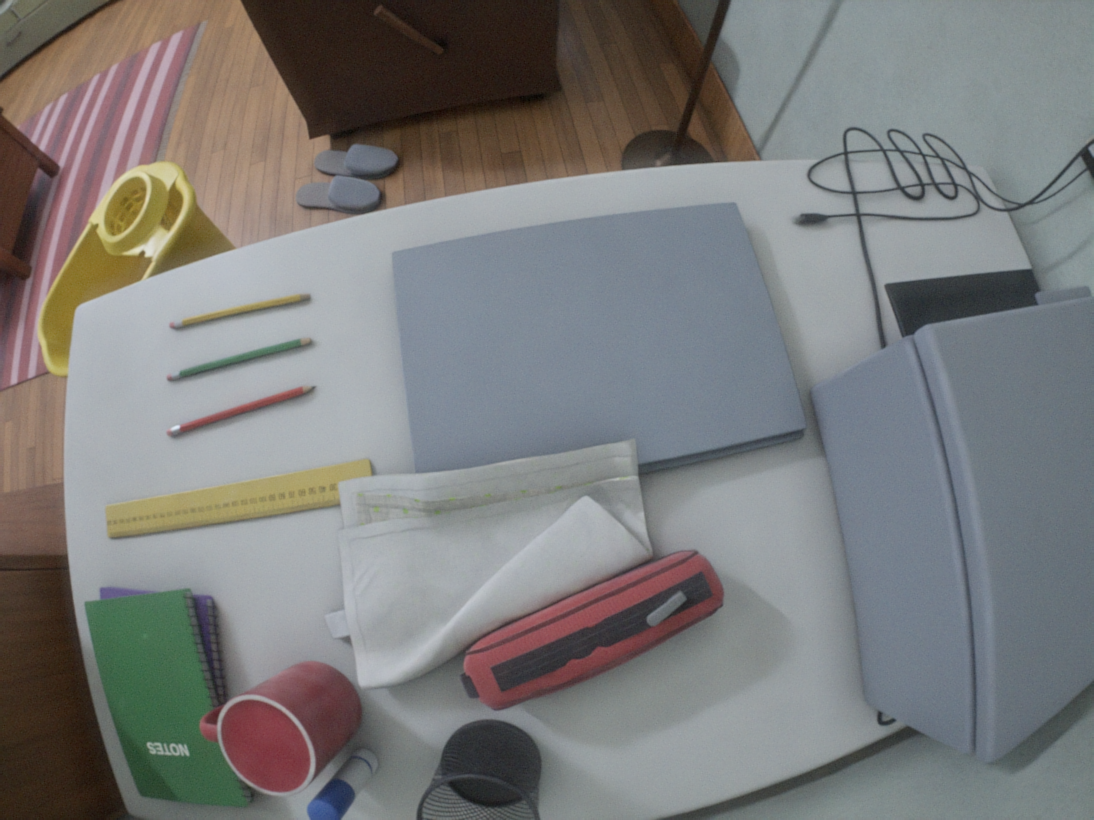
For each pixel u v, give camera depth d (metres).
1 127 1.012
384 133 1.362
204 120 1.406
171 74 1.478
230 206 1.311
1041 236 0.458
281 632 0.370
